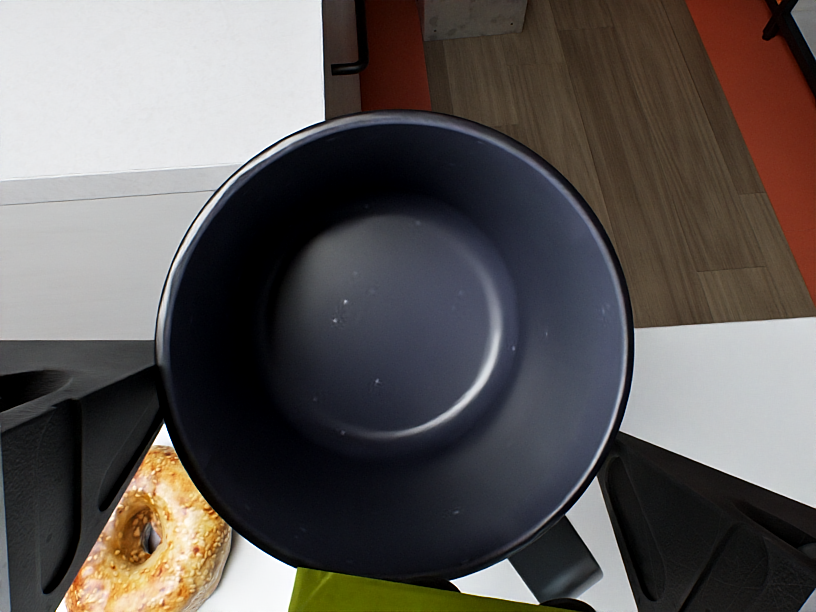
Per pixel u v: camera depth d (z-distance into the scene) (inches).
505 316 6.52
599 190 60.78
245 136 17.84
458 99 65.98
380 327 6.40
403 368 6.47
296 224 6.06
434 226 6.41
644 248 57.78
